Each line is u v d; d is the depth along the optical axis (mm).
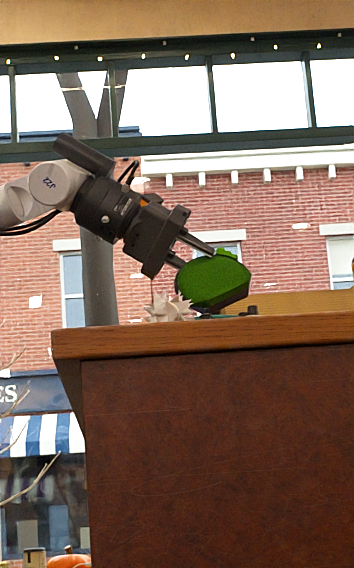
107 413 1159
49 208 1699
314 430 1164
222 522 1137
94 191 1607
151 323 1173
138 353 1165
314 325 1179
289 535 1137
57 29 4101
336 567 1132
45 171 1590
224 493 1144
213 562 1127
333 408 1171
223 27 4133
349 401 1174
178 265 1634
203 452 1154
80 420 1701
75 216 1629
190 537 1132
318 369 1180
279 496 1146
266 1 4167
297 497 1147
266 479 1150
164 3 4146
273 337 1174
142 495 1140
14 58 4091
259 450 1157
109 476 1143
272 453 1157
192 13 4141
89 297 6001
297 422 1166
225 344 1170
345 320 1182
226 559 1129
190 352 1175
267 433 1161
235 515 1140
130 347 1165
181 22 4130
